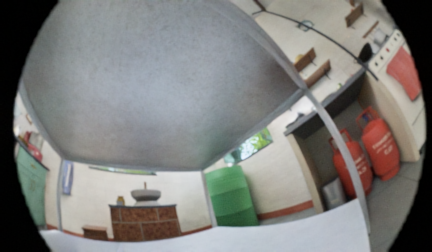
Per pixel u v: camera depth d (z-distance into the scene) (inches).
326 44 40.48
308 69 51.05
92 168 40.26
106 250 6.22
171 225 36.96
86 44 5.86
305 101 52.19
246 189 57.51
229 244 19.04
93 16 3.96
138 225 29.38
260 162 68.66
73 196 24.84
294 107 56.92
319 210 23.70
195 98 19.04
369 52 13.42
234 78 17.50
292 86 21.52
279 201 53.94
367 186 15.62
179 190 69.37
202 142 31.95
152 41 9.86
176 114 20.89
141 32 8.49
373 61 12.38
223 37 11.76
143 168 36.68
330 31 36.41
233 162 88.54
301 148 36.44
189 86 16.78
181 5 7.51
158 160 35.10
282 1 61.52
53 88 5.80
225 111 23.68
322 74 43.04
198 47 12.22
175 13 8.08
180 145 30.47
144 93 15.25
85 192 31.52
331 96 25.76
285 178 54.84
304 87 20.33
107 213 34.77
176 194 66.60
